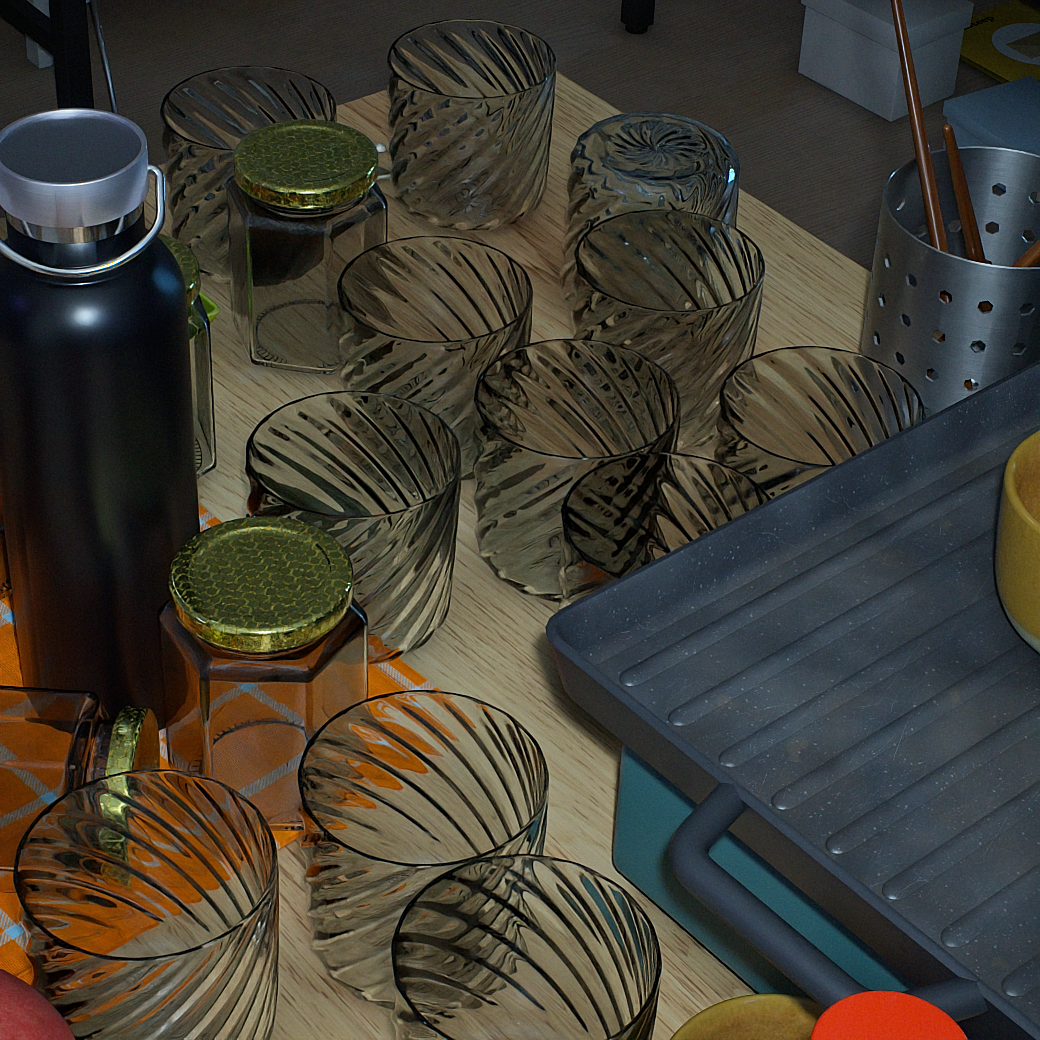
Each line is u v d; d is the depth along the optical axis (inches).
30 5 104.90
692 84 113.29
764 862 31.79
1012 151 42.31
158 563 35.40
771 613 32.88
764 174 107.09
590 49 115.63
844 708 31.46
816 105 112.16
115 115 32.95
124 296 32.70
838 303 47.64
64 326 32.50
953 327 40.26
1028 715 31.41
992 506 34.90
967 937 28.41
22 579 35.73
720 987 33.95
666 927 34.79
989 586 33.50
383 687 38.34
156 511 34.82
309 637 33.62
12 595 39.74
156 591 35.67
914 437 34.96
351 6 118.23
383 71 113.19
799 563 33.74
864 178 107.14
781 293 47.84
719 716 31.26
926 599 33.23
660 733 29.92
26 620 36.25
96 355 32.72
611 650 32.13
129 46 114.25
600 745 37.67
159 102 110.17
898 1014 23.03
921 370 41.09
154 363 33.34
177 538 35.50
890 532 34.27
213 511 41.85
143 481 34.34
